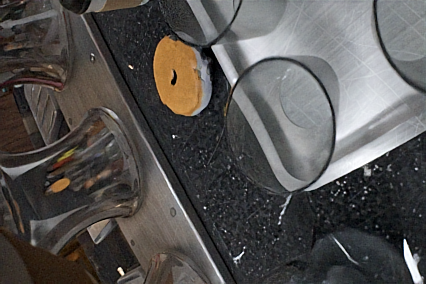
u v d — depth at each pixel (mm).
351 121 209
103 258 603
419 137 186
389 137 184
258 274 327
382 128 191
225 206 323
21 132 2687
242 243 326
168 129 337
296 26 210
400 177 203
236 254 338
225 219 330
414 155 192
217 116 287
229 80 245
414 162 194
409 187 201
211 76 254
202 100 257
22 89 605
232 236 332
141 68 330
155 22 295
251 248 320
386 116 191
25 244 70
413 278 219
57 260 87
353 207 234
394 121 185
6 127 2560
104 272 631
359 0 179
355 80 198
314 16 200
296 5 205
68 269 90
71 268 95
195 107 261
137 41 320
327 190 243
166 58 259
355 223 237
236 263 344
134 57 331
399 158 199
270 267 313
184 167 342
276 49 226
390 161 204
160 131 346
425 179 192
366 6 178
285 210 276
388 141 186
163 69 266
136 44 322
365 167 217
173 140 338
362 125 205
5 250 55
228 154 295
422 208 199
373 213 225
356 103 203
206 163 318
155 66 272
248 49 240
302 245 277
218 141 297
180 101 266
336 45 198
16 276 53
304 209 263
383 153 190
